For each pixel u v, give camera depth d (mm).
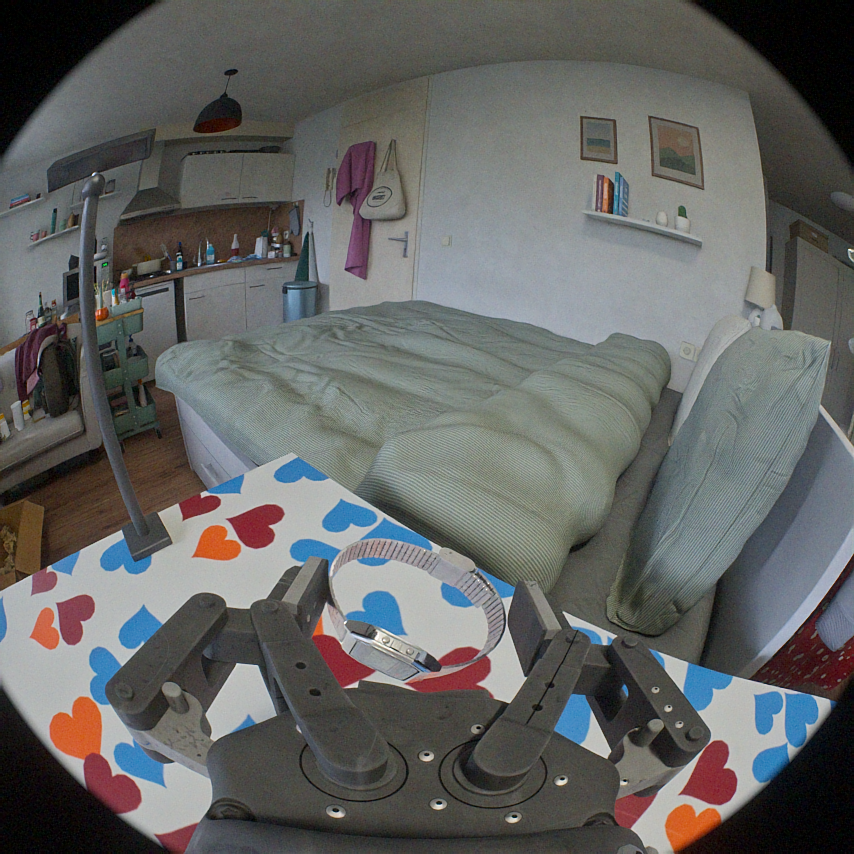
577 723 208
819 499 243
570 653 87
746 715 143
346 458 727
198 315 2760
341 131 2480
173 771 116
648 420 959
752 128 715
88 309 220
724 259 1241
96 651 185
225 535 380
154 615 257
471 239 2169
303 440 780
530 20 856
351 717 53
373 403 932
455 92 1782
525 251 1975
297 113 2526
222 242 3120
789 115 496
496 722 54
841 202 719
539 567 449
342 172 2483
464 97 1766
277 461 526
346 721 51
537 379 941
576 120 1433
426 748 53
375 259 2703
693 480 435
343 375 1101
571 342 1797
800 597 197
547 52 1192
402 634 299
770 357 328
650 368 1205
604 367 1134
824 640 176
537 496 533
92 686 146
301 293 2971
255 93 1814
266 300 3242
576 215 1700
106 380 1524
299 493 466
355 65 1609
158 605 270
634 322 1705
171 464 1687
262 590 322
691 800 88
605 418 777
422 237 2394
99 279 1937
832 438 241
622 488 831
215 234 3019
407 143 2158
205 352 1234
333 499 463
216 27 667
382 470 572
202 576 320
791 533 304
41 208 1251
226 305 2940
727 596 471
